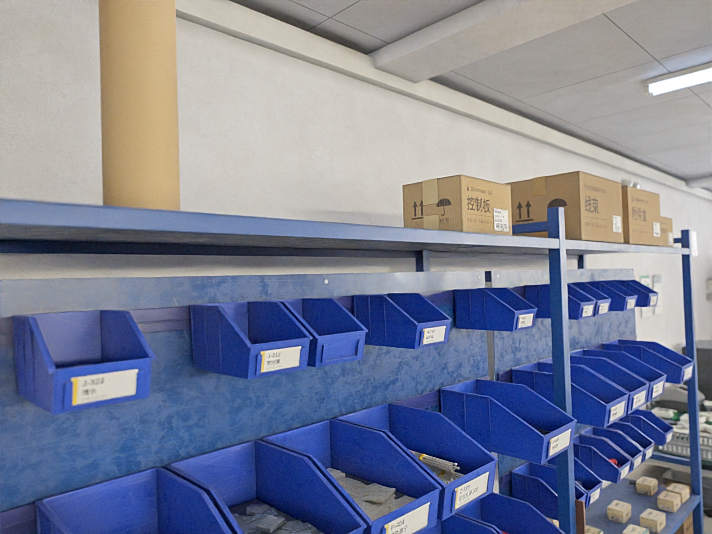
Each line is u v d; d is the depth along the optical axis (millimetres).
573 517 1607
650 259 4163
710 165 4212
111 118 790
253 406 1134
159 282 998
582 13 1555
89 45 1263
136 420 958
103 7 800
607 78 2250
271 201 1620
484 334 1783
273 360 916
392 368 1451
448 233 1206
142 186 788
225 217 802
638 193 2107
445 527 1545
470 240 1268
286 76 1678
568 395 1613
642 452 2204
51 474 859
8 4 1148
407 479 1090
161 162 806
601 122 2909
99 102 1274
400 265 2036
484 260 2459
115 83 788
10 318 821
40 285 858
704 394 4228
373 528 903
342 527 919
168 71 825
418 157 2138
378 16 1659
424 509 1001
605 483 2764
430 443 1314
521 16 1562
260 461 1102
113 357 867
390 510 1009
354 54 1842
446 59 1854
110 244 1219
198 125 1456
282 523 959
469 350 1717
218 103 1502
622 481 2831
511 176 2664
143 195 788
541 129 2829
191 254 1360
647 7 1654
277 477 1058
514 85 2300
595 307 1930
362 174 1906
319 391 1265
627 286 2405
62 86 1218
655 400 4128
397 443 1132
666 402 3862
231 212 1520
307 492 989
